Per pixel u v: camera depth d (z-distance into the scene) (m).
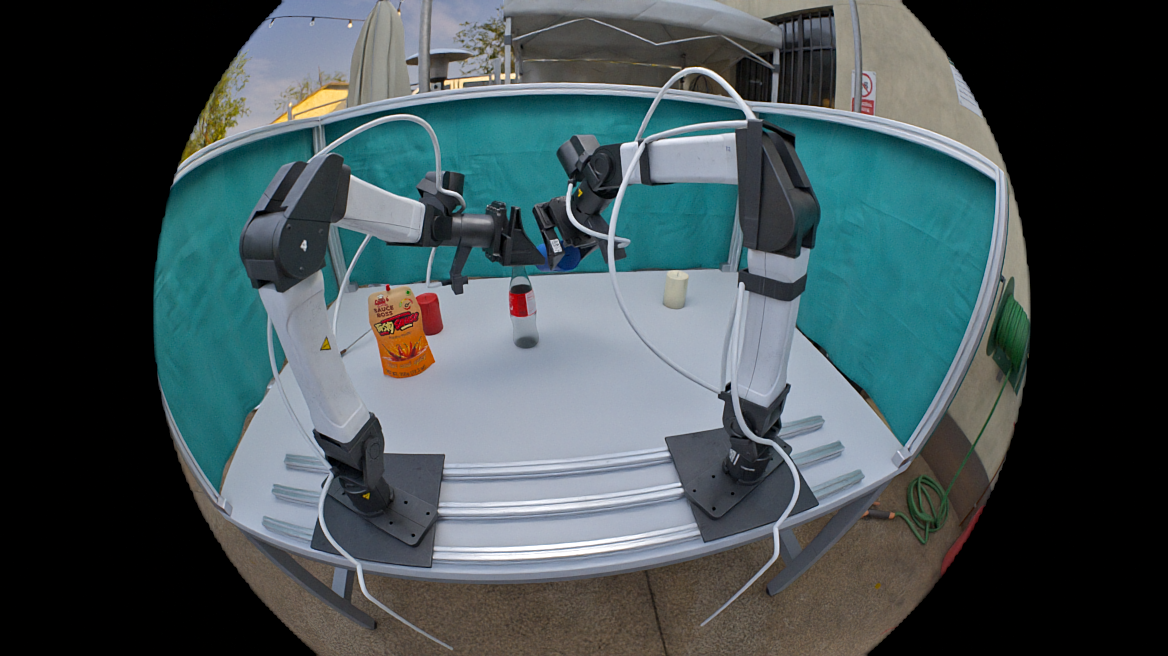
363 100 2.049
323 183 0.273
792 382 0.732
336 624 0.637
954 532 0.743
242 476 0.415
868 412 0.631
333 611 0.682
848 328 0.731
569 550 0.415
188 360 0.350
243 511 0.351
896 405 0.576
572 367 0.779
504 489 0.513
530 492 0.511
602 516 0.479
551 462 0.540
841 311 0.762
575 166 0.558
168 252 0.272
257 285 0.260
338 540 0.364
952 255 0.426
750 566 0.969
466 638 0.745
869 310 0.665
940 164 0.412
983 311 0.333
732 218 1.181
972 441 0.893
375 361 0.764
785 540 0.842
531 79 3.623
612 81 3.733
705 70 0.356
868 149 0.600
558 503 0.478
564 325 0.921
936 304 0.478
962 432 0.975
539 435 0.613
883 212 0.590
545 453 0.579
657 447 0.593
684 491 0.482
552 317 0.953
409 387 0.698
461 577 0.393
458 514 0.448
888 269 0.601
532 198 1.061
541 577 0.411
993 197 0.284
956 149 0.337
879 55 1.194
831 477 0.507
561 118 0.959
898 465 0.489
